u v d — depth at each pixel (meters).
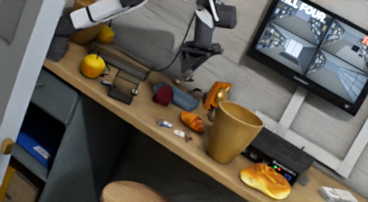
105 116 2.012
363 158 1.884
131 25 2.232
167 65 2.181
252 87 2.035
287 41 1.877
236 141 1.576
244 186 1.554
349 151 1.881
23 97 0.697
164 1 2.152
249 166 1.634
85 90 1.735
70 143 1.889
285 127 1.974
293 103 1.951
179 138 1.670
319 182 1.829
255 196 1.525
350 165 1.885
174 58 2.128
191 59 1.676
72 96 1.785
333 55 1.813
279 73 1.906
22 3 0.647
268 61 1.918
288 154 1.791
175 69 2.168
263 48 1.919
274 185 1.550
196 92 2.140
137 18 2.215
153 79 2.073
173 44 2.158
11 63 0.668
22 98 0.697
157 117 1.748
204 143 1.718
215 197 2.160
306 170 1.805
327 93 1.839
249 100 2.047
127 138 2.309
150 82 2.027
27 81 0.687
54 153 2.077
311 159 1.843
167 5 2.148
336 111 1.907
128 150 2.314
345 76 1.804
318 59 1.837
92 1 2.124
